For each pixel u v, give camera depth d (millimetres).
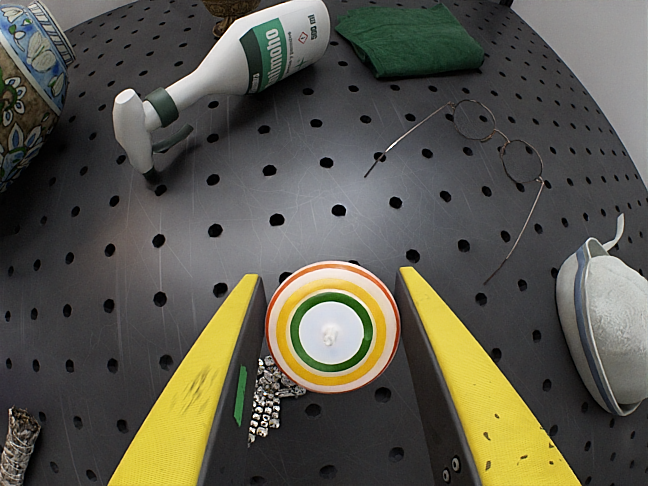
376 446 186
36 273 202
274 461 176
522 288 251
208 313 213
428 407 58
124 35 351
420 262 244
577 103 390
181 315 210
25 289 194
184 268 224
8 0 209
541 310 236
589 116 382
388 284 234
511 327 228
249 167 263
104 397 175
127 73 309
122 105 174
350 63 335
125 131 188
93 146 261
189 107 288
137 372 188
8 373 158
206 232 237
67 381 173
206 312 213
